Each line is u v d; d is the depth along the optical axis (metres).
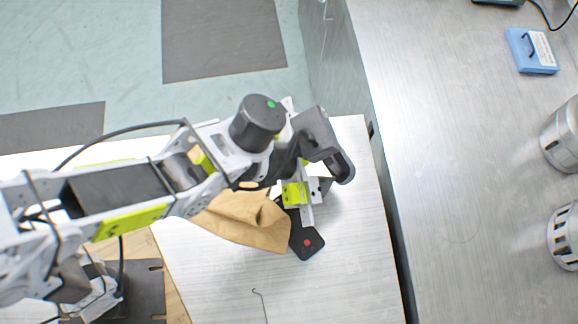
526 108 0.890
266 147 0.521
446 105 0.877
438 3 0.989
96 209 0.371
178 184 0.473
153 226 0.748
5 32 1.967
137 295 0.683
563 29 0.971
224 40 1.979
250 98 0.502
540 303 0.725
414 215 0.783
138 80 1.881
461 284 0.737
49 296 0.410
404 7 0.974
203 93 1.871
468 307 0.721
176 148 0.497
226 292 0.713
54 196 0.382
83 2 2.051
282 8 2.078
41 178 0.344
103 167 0.410
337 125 0.844
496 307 0.721
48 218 0.322
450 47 0.937
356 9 0.961
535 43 0.933
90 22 2.000
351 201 0.787
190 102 1.851
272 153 0.574
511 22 0.988
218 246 0.742
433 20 0.965
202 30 1.996
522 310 0.720
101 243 0.721
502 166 0.831
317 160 0.568
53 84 1.855
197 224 0.751
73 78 1.872
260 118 0.487
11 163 0.774
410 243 0.762
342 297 0.720
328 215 0.774
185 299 0.704
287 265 0.737
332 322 0.703
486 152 0.841
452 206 0.793
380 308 0.716
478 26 0.971
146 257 0.718
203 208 0.504
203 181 0.484
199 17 2.026
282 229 0.728
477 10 0.992
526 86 0.913
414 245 0.761
